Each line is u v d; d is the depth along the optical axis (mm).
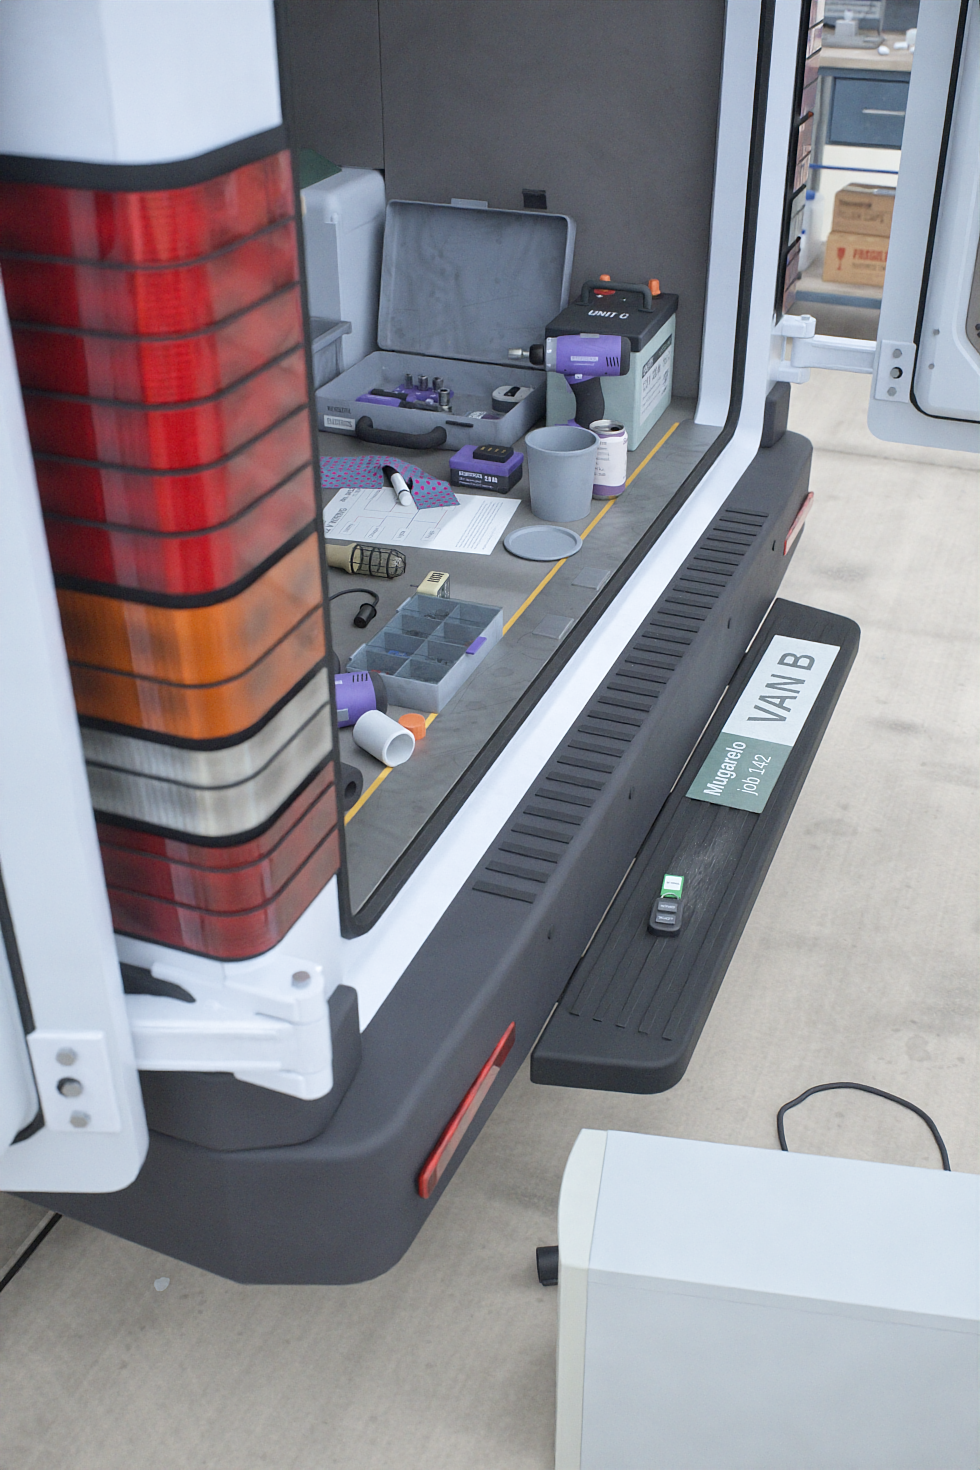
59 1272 1947
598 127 2693
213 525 1055
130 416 1008
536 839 1805
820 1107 2186
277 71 1095
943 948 2481
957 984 2407
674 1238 1545
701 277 2754
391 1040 1519
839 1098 2200
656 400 2730
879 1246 1536
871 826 2770
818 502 4005
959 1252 1529
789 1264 1517
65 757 1095
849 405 4621
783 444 2870
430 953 1631
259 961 1292
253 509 1091
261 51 1012
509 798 1867
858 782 2891
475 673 1990
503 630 2094
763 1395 1573
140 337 976
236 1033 1279
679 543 2480
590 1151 1640
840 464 4226
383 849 1663
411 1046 1511
